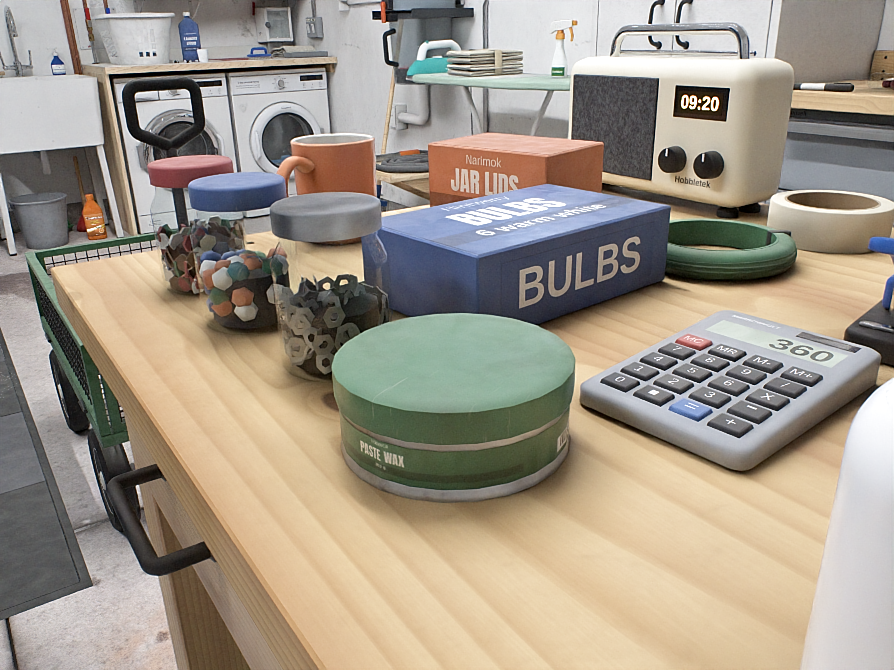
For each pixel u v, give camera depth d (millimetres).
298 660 267
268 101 4470
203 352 492
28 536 1721
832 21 1878
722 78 743
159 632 1442
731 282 598
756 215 801
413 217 563
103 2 4308
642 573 284
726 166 762
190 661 765
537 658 247
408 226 537
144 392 439
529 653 249
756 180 771
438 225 538
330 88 4719
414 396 322
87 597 1537
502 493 332
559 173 712
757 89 730
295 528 315
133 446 658
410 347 371
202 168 564
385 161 3620
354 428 342
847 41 1939
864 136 1623
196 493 352
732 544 298
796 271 620
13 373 2571
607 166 892
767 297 563
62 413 2295
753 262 586
